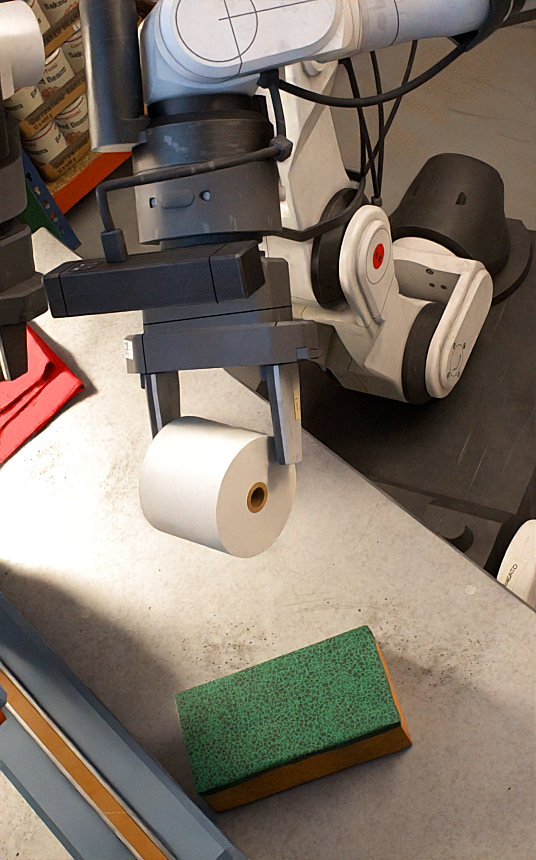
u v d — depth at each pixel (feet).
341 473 3.553
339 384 6.313
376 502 3.475
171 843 2.895
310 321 2.681
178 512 2.681
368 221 5.048
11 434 3.931
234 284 2.390
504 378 6.440
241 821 3.119
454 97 8.321
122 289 2.473
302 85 4.458
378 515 3.453
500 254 6.594
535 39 8.397
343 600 3.352
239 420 3.740
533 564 5.774
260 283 2.448
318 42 2.584
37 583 3.642
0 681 3.210
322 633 3.320
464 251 6.292
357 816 3.047
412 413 6.484
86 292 2.503
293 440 2.701
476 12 2.786
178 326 2.690
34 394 3.981
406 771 3.071
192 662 3.380
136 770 3.012
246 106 2.663
